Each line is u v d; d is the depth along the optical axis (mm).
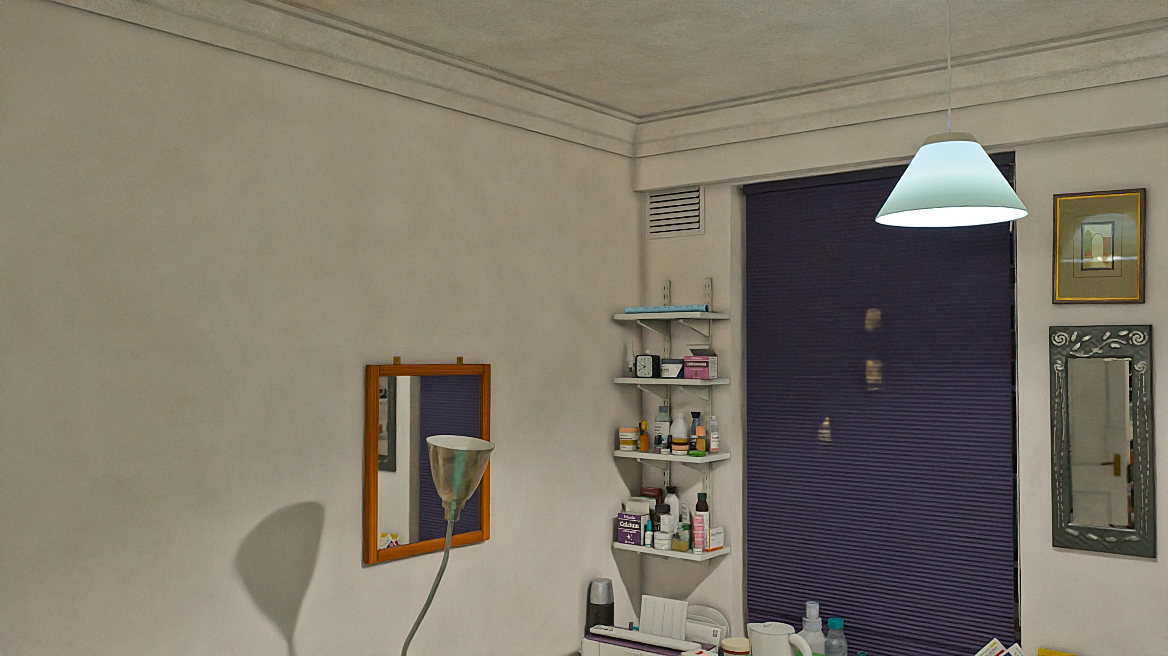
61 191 2025
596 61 2813
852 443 3143
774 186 3322
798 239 3277
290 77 2460
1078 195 2690
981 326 2900
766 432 3335
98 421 2075
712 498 3420
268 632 2383
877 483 3086
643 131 3527
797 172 3226
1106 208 2650
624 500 3520
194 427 2243
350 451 2583
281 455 2420
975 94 2822
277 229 2423
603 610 3288
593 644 3112
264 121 2400
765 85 3059
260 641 2366
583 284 3359
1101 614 2649
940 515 2960
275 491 2405
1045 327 2756
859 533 3120
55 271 2013
